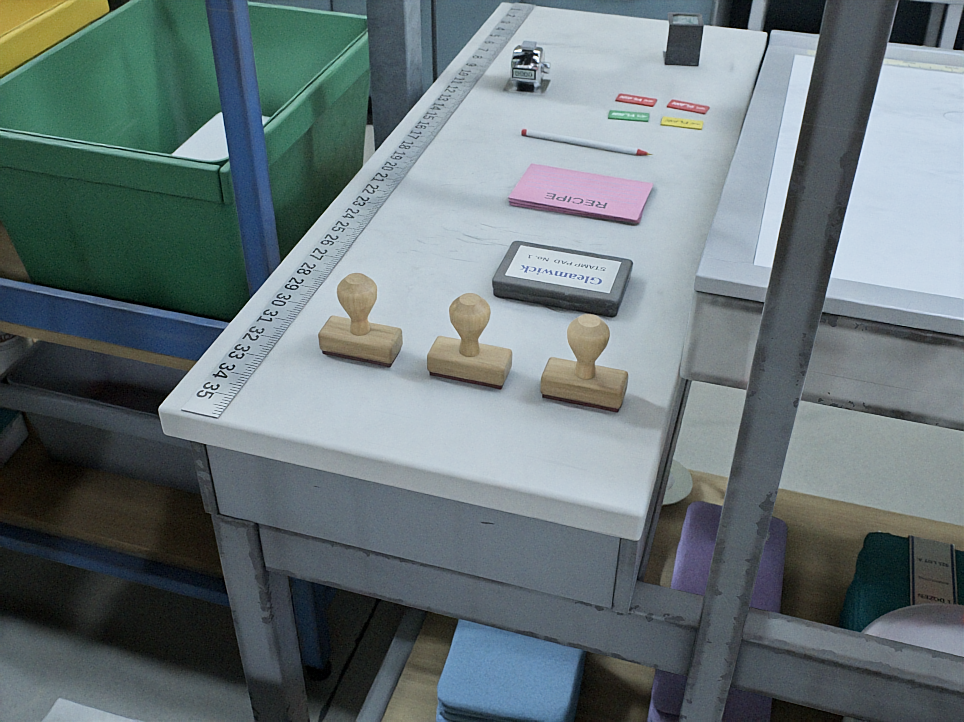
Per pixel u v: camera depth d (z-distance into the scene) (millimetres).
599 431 776
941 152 991
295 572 885
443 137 1153
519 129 1170
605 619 804
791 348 588
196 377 822
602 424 782
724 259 725
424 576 838
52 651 1692
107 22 1523
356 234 989
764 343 591
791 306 572
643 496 724
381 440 766
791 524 1624
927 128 1065
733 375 722
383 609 1763
